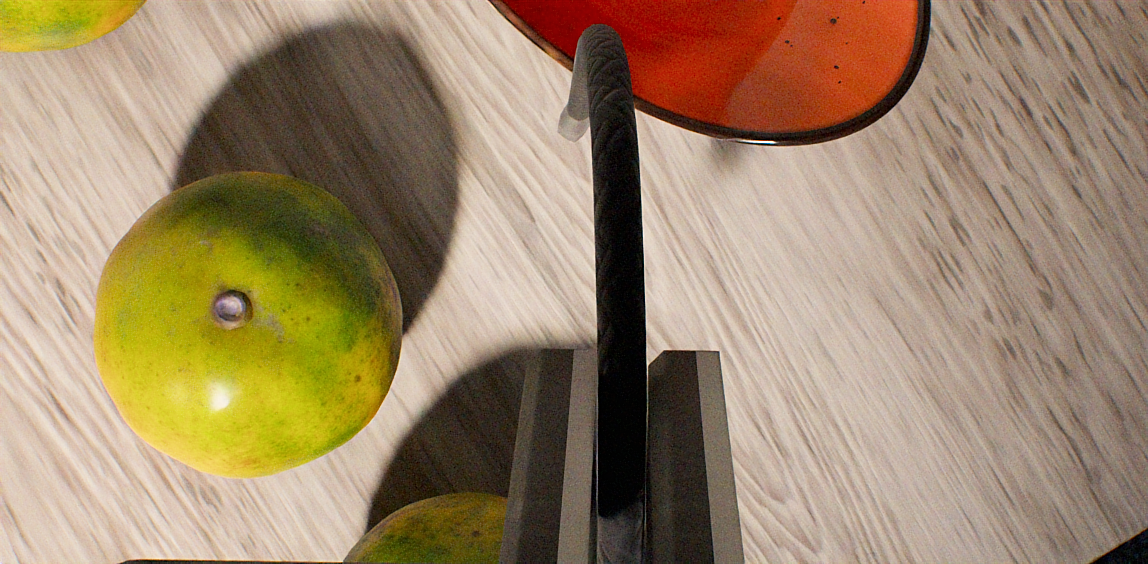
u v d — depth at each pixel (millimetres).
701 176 429
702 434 169
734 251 430
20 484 426
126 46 425
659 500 158
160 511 427
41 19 378
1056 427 433
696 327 430
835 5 359
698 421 172
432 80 427
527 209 428
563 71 428
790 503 431
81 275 425
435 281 428
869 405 431
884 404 432
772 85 355
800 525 431
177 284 365
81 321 426
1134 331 433
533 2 394
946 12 430
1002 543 433
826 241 430
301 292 367
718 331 430
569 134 373
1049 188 432
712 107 353
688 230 429
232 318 363
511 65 427
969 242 431
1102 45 431
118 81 425
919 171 431
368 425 428
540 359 187
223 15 425
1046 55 431
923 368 432
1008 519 433
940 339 432
